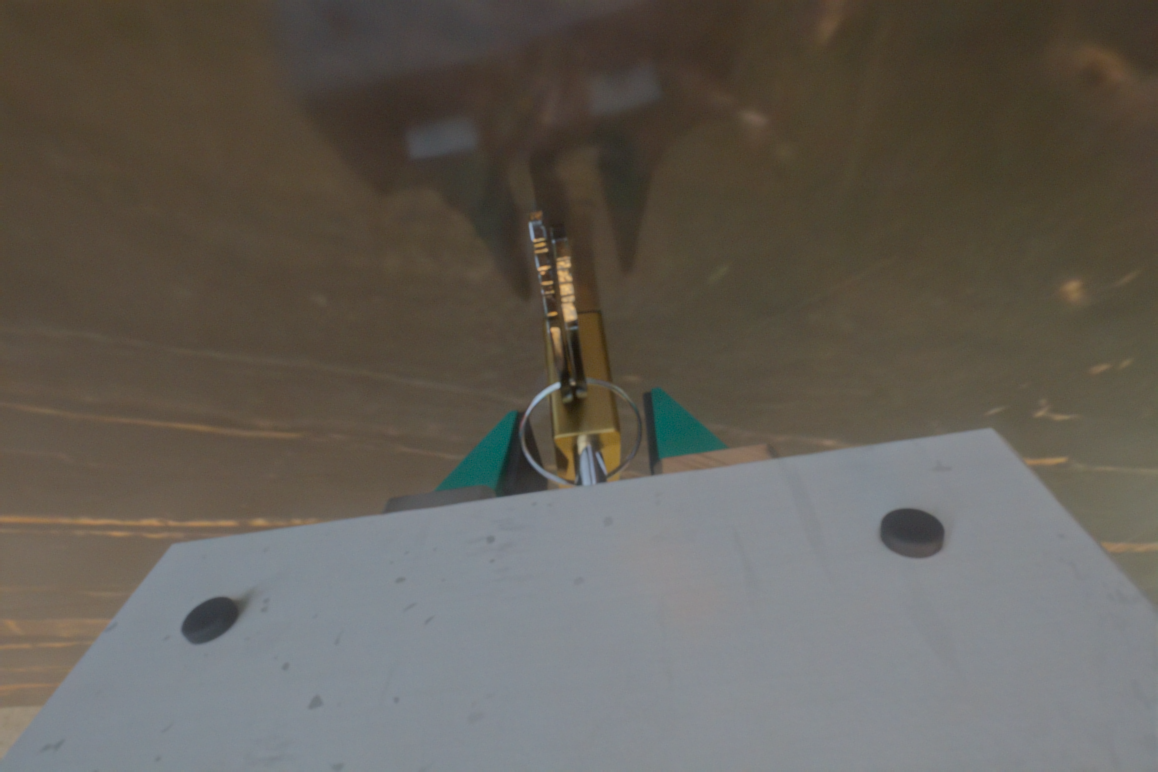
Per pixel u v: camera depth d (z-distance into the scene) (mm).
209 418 163
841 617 60
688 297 144
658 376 169
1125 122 117
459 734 58
